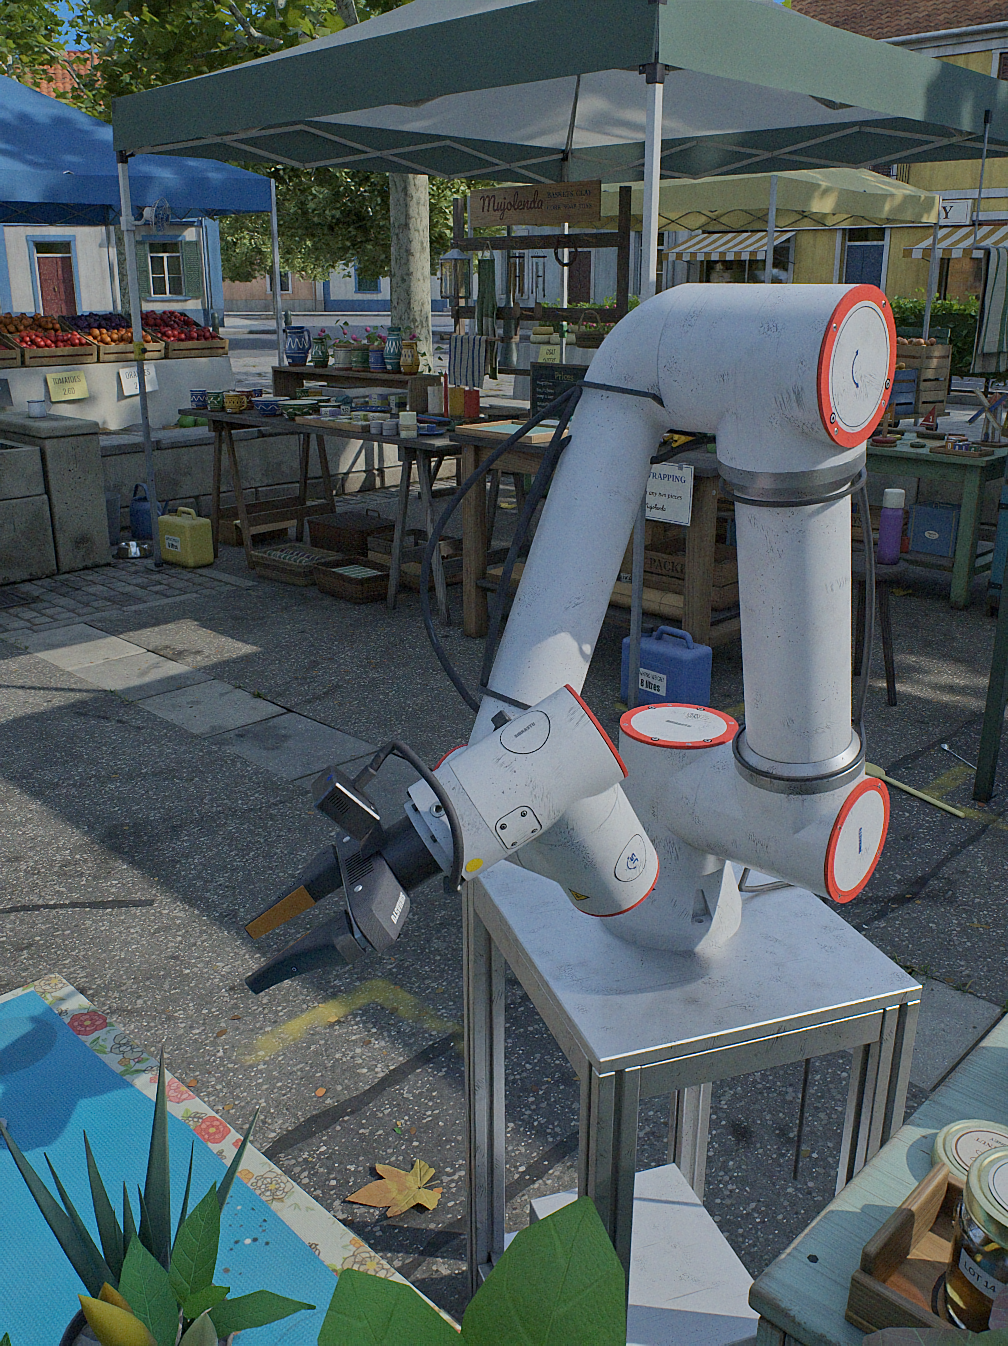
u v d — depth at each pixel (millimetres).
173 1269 325
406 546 5278
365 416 4913
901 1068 1102
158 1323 332
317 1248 760
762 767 1001
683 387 881
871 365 850
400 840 799
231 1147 851
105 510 5723
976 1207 538
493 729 928
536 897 1236
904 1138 705
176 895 2671
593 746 787
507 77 3468
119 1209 789
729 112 5974
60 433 5454
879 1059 1089
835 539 901
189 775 3323
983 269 4806
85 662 4317
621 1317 78
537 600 929
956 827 2997
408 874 797
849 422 843
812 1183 1808
